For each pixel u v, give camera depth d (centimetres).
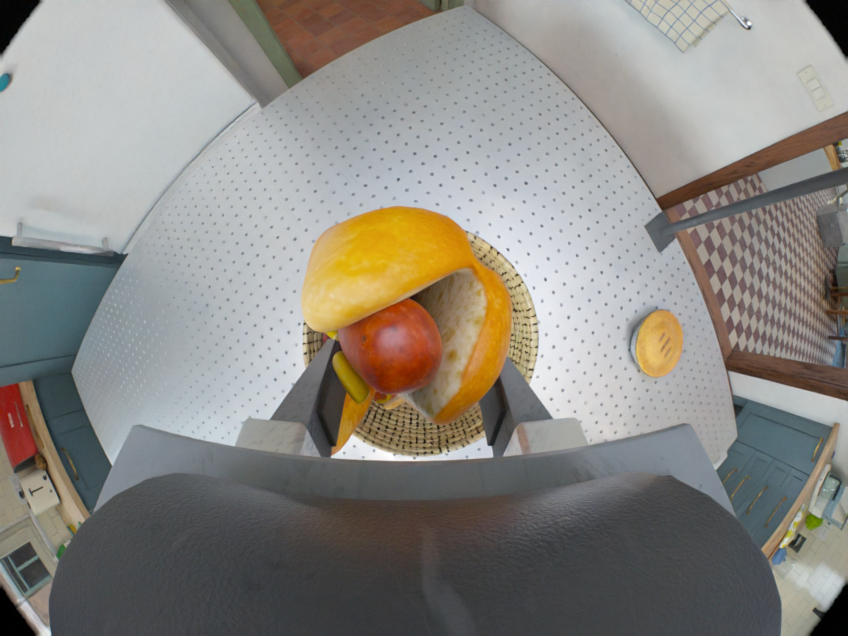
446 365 6.7
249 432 5.8
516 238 46.2
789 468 50.4
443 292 8.8
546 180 45.5
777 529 35.2
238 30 63.5
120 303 49.4
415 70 45.1
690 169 85.1
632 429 46.9
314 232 47.1
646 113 86.9
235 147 46.8
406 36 44.6
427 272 5.9
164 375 49.5
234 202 47.3
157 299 48.8
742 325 117.5
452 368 6.6
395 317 5.8
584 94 111.0
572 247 45.9
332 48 118.5
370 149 46.2
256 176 47.0
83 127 21.6
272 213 47.2
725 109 49.2
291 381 48.4
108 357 50.3
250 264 47.7
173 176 54.3
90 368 51.0
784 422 69.4
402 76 45.2
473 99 45.1
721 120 54.3
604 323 46.3
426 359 6.0
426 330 6.0
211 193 47.4
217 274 48.0
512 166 45.6
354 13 116.6
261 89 101.7
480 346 6.4
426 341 6.0
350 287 5.3
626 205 45.1
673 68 57.3
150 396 50.0
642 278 45.6
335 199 46.8
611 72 85.8
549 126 44.9
